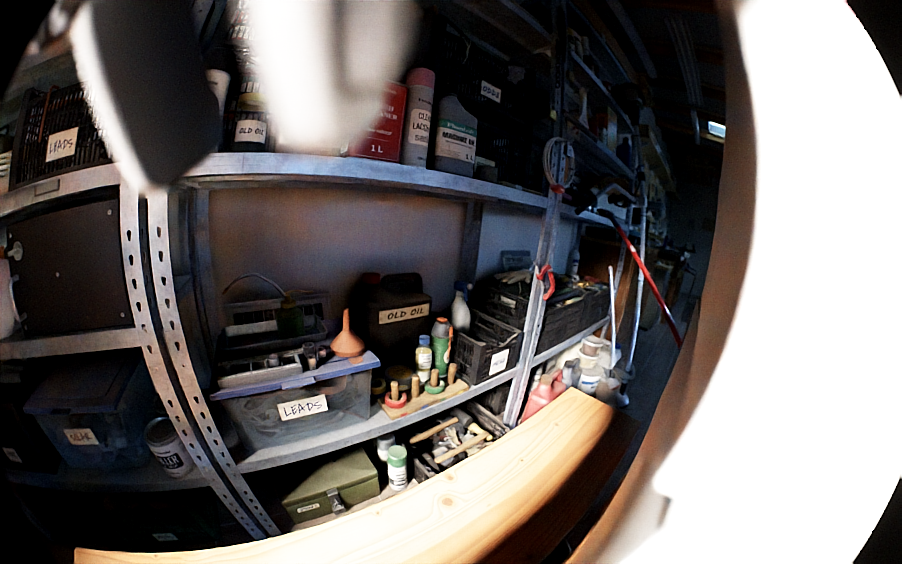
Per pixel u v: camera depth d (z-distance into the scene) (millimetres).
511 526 350
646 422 1117
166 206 248
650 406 1246
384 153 469
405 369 825
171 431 325
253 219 641
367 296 782
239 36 268
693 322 154
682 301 3962
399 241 974
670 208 4849
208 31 332
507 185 691
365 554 275
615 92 1002
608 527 64
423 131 499
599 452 517
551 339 1185
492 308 1196
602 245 1711
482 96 667
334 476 650
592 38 871
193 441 324
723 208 87
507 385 1285
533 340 980
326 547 270
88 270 167
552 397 1045
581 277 1738
